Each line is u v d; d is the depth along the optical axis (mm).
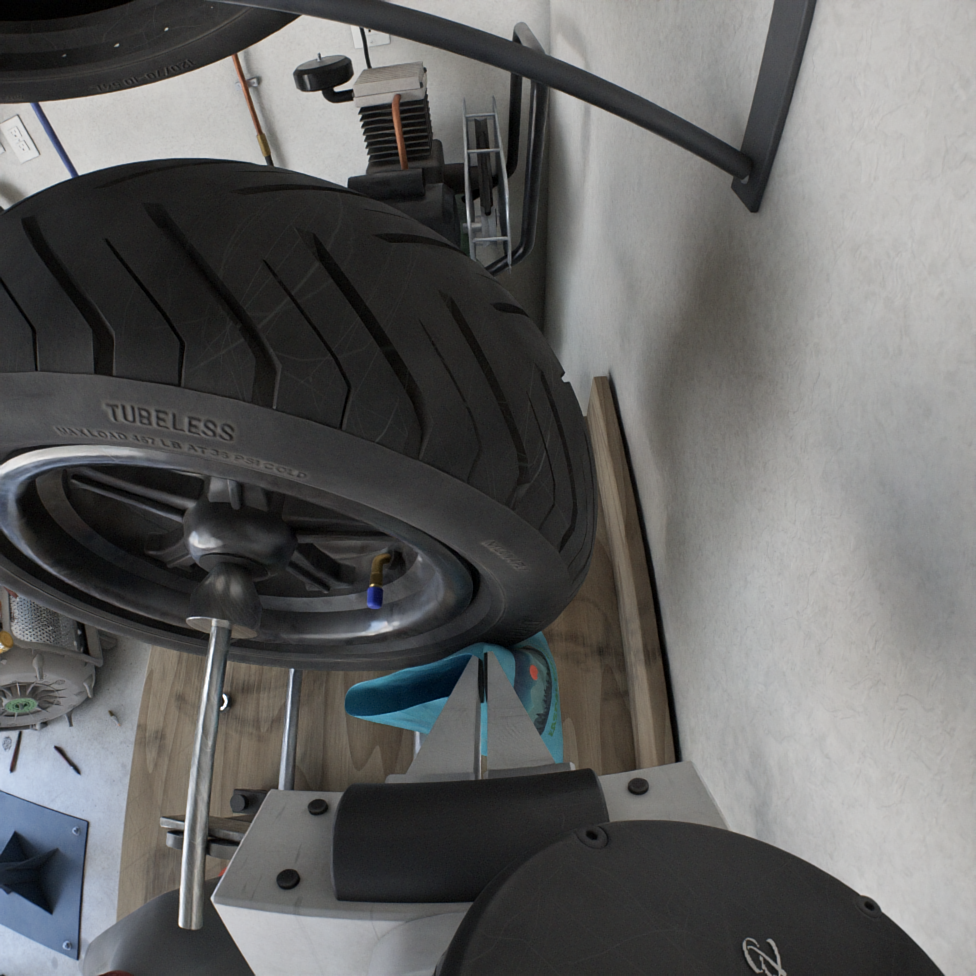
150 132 847
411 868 95
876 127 129
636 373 508
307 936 91
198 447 126
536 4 699
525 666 293
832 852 163
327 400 124
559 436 182
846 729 172
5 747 1210
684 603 392
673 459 412
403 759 467
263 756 472
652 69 331
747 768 261
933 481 131
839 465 187
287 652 389
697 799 114
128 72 247
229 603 243
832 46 137
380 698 345
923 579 136
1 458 165
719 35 219
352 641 368
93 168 889
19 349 100
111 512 296
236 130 879
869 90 126
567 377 1007
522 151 962
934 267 120
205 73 763
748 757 261
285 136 906
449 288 155
